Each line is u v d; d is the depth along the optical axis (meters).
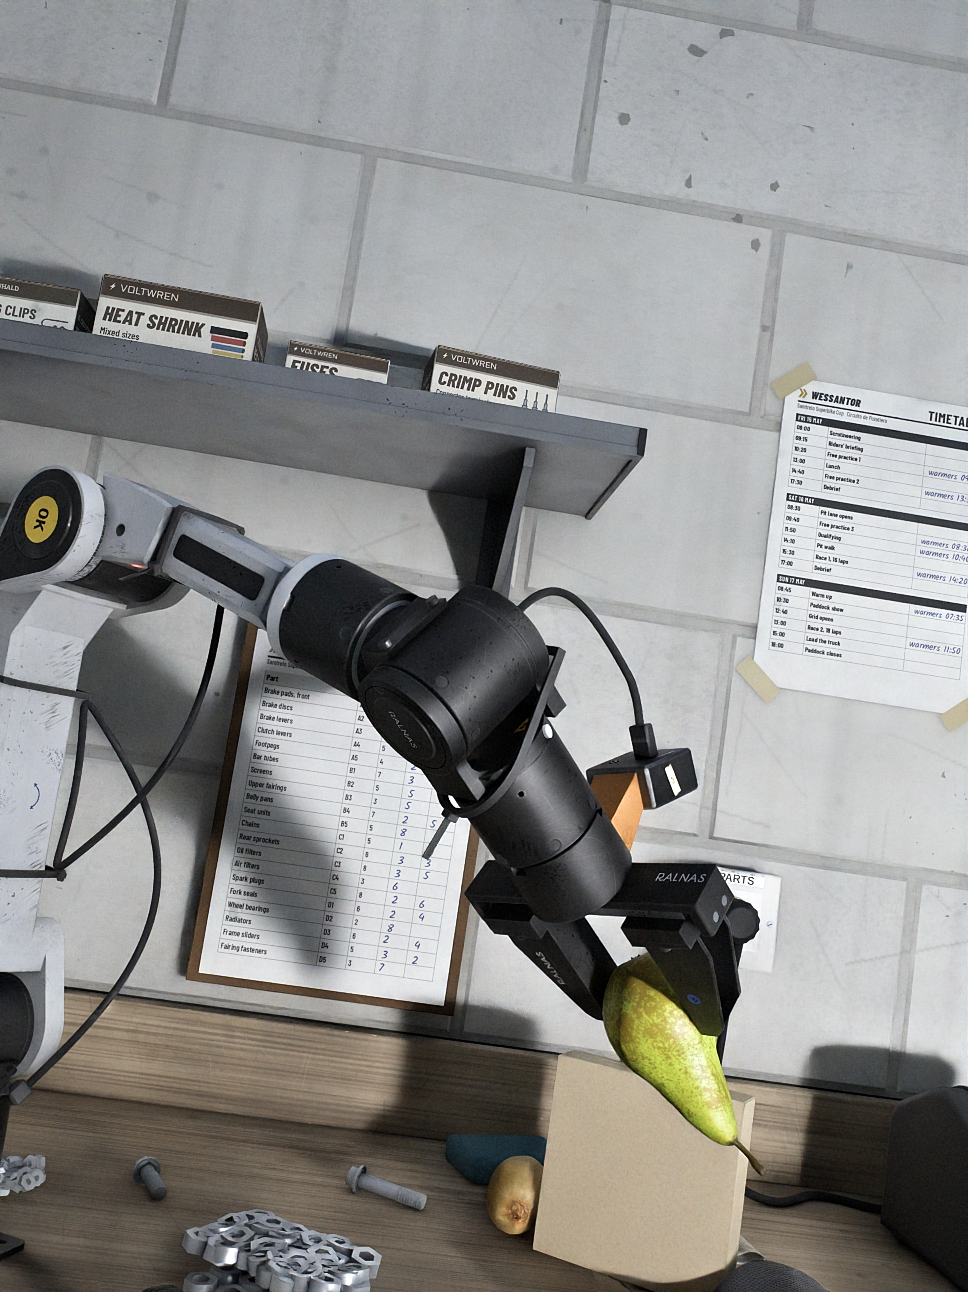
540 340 1.113
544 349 1.112
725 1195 0.742
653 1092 0.774
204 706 1.049
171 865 1.032
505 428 0.867
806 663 1.097
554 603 1.090
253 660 1.034
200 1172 0.844
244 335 0.900
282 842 1.018
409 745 0.534
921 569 1.116
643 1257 0.759
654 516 1.103
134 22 1.115
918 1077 1.066
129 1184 0.802
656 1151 0.767
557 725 1.074
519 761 0.528
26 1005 0.670
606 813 0.599
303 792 1.024
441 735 0.506
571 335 1.116
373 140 1.121
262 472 1.077
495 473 0.990
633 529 1.100
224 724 1.049
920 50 1.180
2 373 0.914
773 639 1.097
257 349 0.921
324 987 1.007
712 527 1.107
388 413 0.861
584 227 1.129
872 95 1.170
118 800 1.035
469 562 1.084
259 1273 0.638
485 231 1.120
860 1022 1.067
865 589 1.110
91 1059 0.987
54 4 1.110
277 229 1.104
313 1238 0.686
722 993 0.601
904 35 1.180
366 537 1.078
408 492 1.086
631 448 0.874
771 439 1.121
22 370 0.899
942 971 1.079
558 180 1.136
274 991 1.004
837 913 1.077
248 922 1.008
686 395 1.119
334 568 0.567
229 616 1.059
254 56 1.120
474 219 1.121
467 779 0.528
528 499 1.060
